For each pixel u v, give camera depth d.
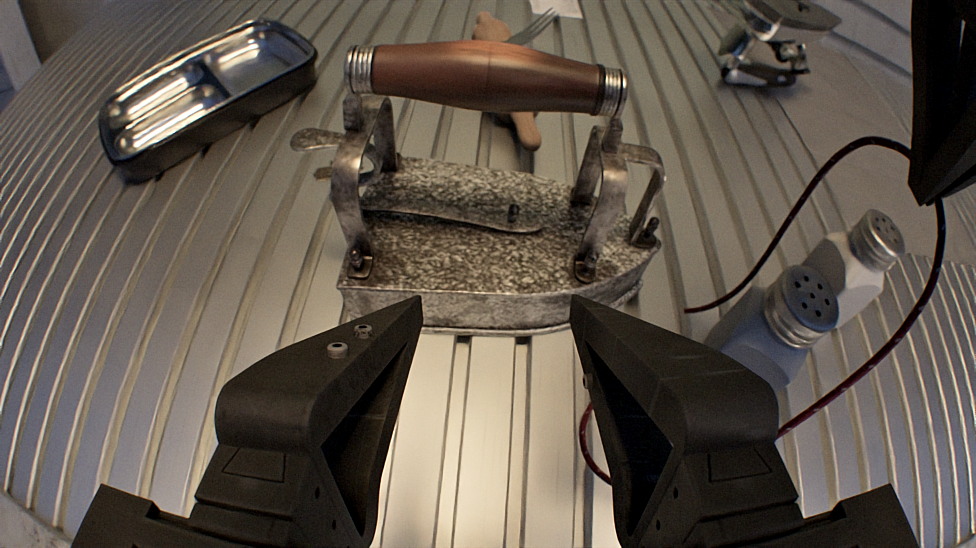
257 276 0.297
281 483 0.066
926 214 0.397
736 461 0.067
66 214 0.308
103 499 0.058
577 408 0.266
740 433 0.069
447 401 0.252
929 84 0.081
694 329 0.287
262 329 0.267
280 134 0.376
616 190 0.200
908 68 0.766
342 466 0.102
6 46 0.811
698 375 0.079
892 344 0.115
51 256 0.282
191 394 0.238
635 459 0.102
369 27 0.483
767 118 0.445
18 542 0.142
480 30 0.417
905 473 0.226
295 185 0.347
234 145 0.359
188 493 0.208
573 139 0.385
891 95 0.592
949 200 0.430
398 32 0.477
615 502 0.104
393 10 0.512
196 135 0.339
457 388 0.269
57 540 0.155
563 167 0.362
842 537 0.052
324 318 0.275
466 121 0.387
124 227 0.304
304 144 0.212
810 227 0.352
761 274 0.317
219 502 0.061
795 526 0.056
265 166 0.357
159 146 0.315
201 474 0.224
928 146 0.094
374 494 0.104
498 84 0.170
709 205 0.353
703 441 0.069
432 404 0.250
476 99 0.176
